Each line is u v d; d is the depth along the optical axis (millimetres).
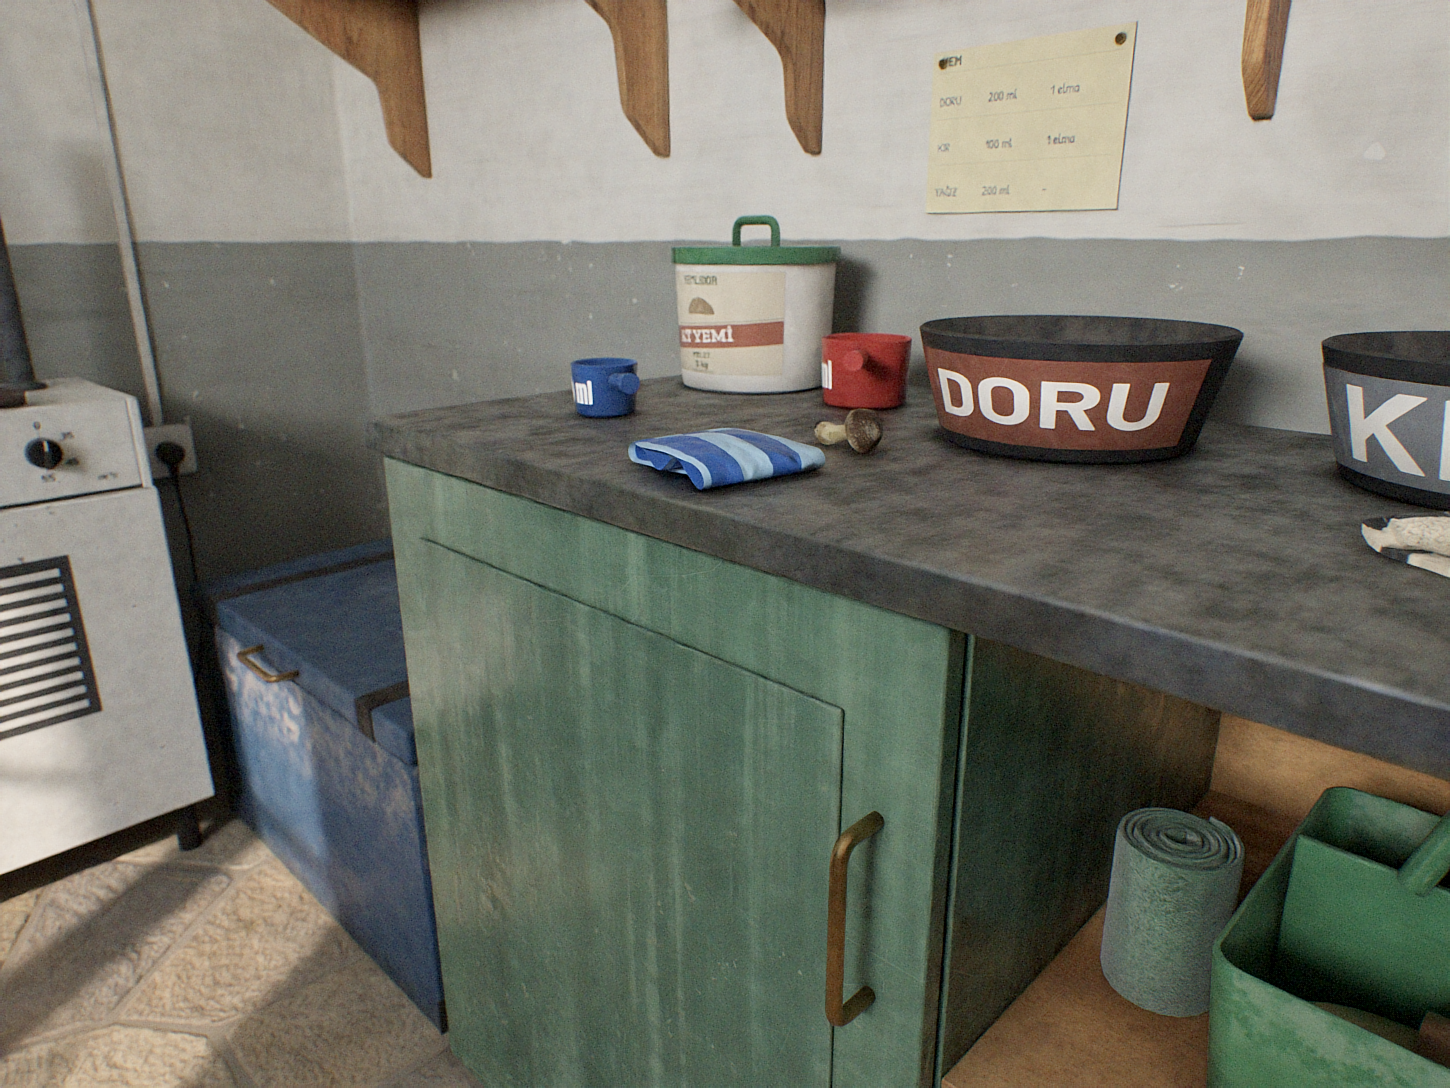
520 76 1417
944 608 466
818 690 552
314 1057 1181
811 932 597
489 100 1481
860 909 567
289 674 1275
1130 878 622
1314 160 753
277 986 1294
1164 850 616
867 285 1069
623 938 757
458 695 867
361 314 1912
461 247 1623
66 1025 1231
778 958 626
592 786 740
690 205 1232
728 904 651
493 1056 990
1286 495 590
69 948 1365
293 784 1415
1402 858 667
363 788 1219
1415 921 559
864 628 518
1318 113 745
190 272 1683
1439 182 702
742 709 597
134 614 1409
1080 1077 582
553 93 1373
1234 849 618
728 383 981
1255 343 810
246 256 1742
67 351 1580
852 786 550
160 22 1576
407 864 1170
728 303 953
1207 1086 557
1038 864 625
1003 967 618
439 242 1668
